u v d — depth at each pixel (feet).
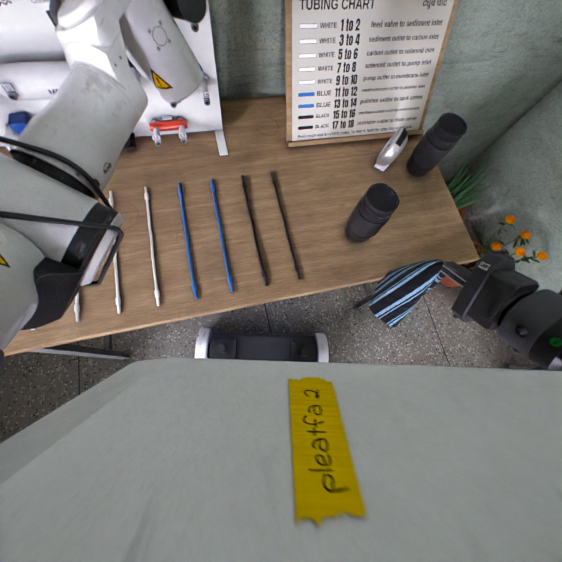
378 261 2.432
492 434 0.214
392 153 2.475
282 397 0.227
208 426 0.196
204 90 2.090
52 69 1.757
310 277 2.312
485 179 4.951
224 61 2.507
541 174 4.115
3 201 0.662
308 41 2.191
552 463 0.196
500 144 4.596
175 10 1.021
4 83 1.729
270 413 0.211
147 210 2.298
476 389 0.260
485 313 1.358
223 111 2.729
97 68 0.876
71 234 0.730
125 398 0.211
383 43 2.327
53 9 1.238
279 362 0.271
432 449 0.196
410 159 2.674
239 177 2.522
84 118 0.849
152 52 1.024
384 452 0.190
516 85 3.591
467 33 2.792
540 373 0.295
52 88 1.801
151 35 0.985
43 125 0.803
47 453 0.169
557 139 3.858
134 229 2.258
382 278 2.408
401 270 2.065
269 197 2.496
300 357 3.907
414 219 2.611
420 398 0.241
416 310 5.085
